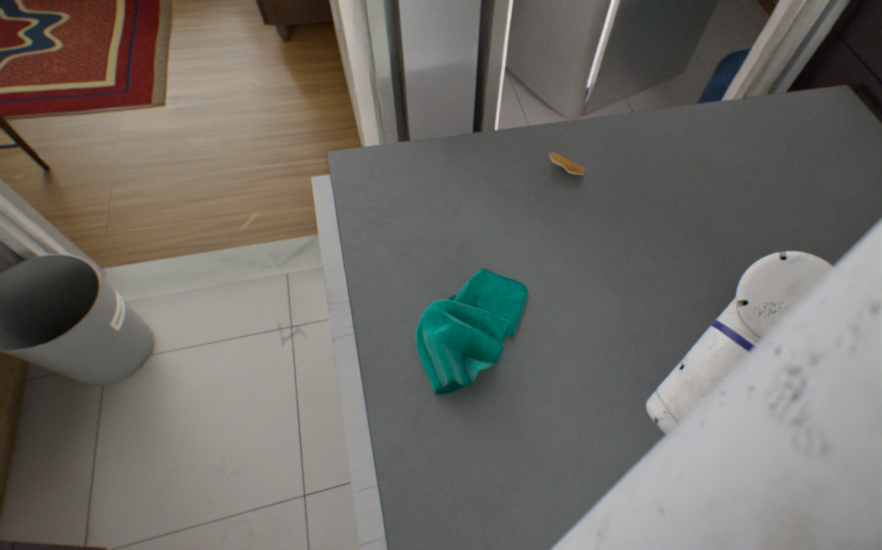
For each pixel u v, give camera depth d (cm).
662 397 54.1
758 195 94.9
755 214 92.3
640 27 177.6
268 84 193.1
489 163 90.7
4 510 113.9
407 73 105.7
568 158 93.7
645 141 98.7
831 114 110.4
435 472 62.9
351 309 76.3
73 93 178.2
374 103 114.0
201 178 167.0
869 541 10.9
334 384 137.7
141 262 149.0
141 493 118.9
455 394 68.3
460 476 63.1
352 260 77.0
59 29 193.6
